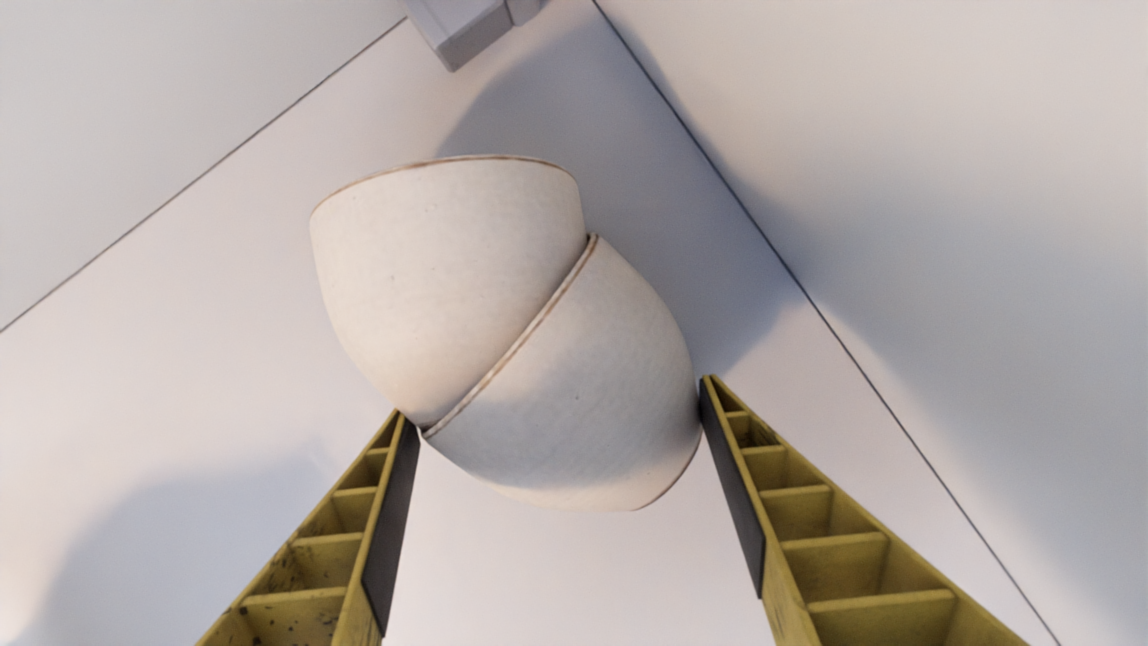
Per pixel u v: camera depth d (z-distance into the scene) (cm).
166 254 26.1
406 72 25.4
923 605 13.3
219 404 26.3
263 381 26.2
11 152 18.2
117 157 21.5
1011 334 13.7
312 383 26.2
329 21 22.4
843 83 13.2
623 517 26.1
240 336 26.1
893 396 24.1
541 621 26.4
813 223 19.8
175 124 21.9
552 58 25.2
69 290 26.3
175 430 26.4
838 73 13.1
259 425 26.3
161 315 26.2
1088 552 17.5
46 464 26.6
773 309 25.5
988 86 9.7
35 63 16.1
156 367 26.3
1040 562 21.6
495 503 26.2
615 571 26.2
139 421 26.4
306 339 26.1
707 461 25.9
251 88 22.9
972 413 18.4
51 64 16.4
